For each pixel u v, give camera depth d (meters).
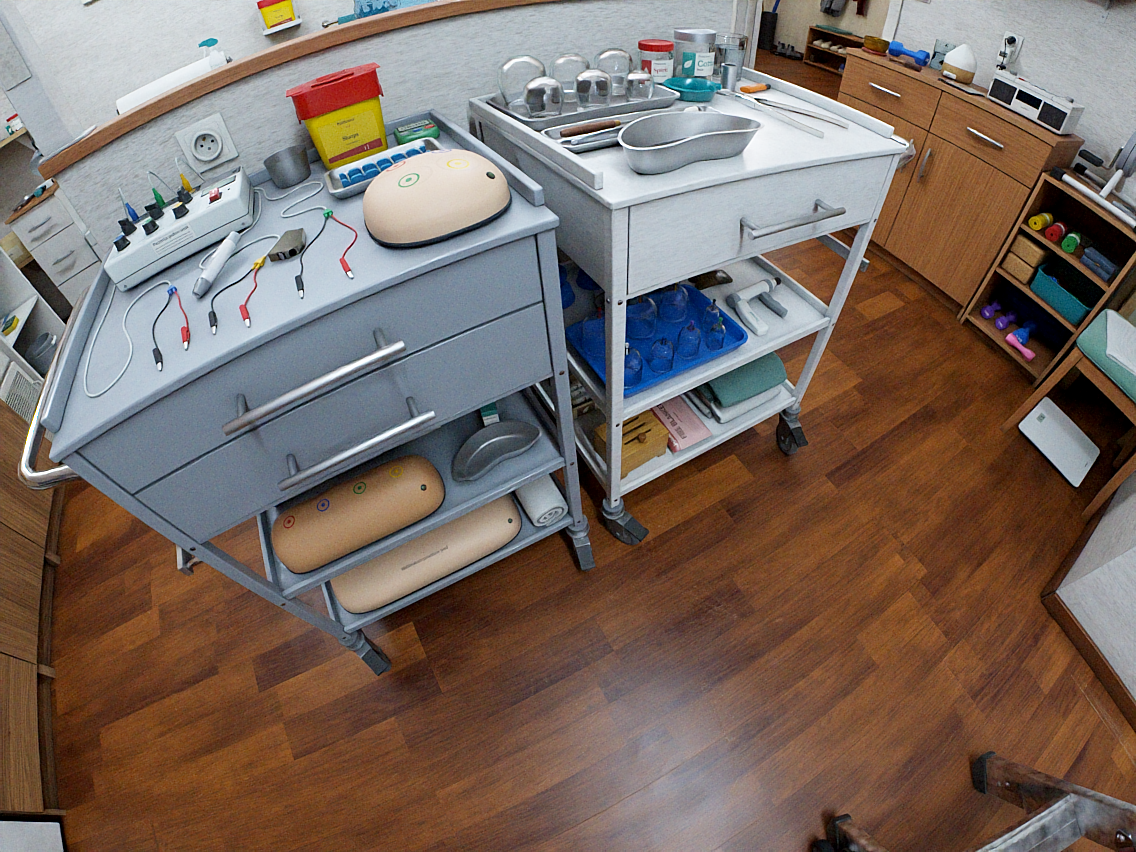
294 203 0.545
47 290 1.796
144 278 0.473
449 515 0.785
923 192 1.514
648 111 0.634
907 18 1.391
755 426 1.376
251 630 1.065
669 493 1.263
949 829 0.746
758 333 0.937
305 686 0.991
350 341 0.457
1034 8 0.951
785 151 0.578
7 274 1.289
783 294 1.025
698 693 0.980
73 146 0.413
